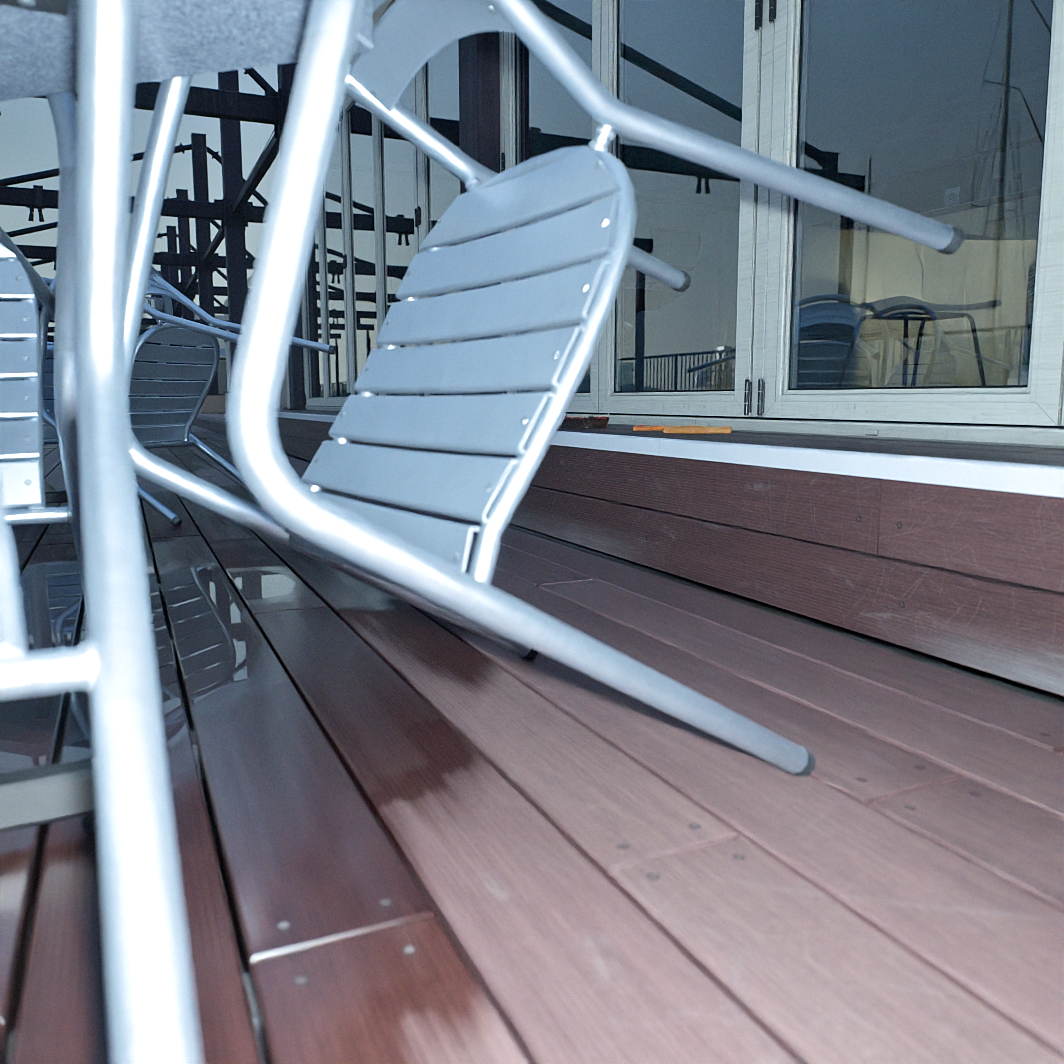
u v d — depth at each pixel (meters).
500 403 0.749
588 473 2.153
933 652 1.253
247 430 0.509
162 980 0.311
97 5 0.457
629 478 1.980
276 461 0.522
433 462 0.792
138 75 0.852
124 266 0.529
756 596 1.604
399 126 0.940
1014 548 1.127
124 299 0.539
